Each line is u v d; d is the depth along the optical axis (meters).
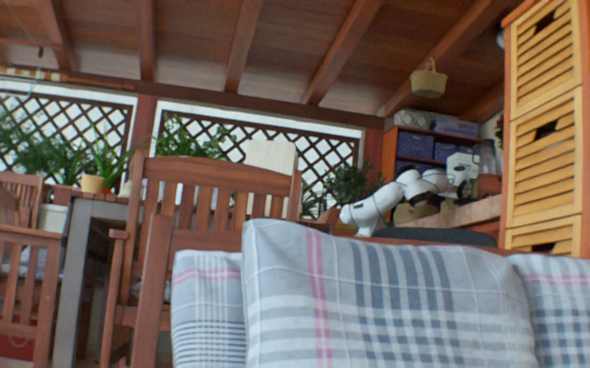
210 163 2.017
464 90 4.629
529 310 0.825
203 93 4.723
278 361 0.651
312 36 4.087
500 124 3.863
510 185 1.515
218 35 4.184
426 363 0.666
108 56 4.616
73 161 4.339
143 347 0.864
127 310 1.957
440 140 4.867
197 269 0.837
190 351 0.775
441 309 0.724
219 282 0.822
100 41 4.383
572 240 1.218
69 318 2.192
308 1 3.680
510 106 1.570
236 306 0.803
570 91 1.292
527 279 0.845
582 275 0.833
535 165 1.427
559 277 0.841
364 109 5.177
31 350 3.068
